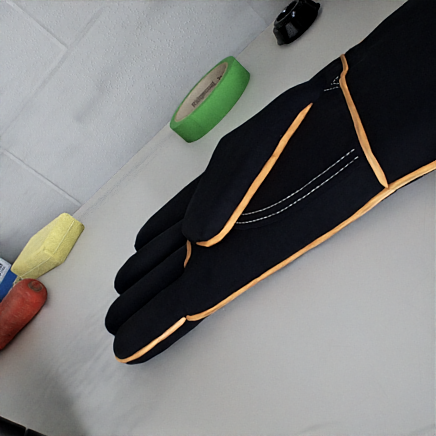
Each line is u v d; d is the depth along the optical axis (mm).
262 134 241
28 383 406
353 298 178
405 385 140
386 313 162
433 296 152
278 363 187
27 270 638
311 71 357
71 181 733
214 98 448
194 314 236
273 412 173
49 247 585
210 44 580
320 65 350
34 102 652
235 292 227
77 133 678
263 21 559
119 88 628
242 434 178
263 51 498
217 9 554
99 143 685
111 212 569
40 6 570
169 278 273
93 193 745
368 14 341
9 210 784
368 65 228
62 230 602
